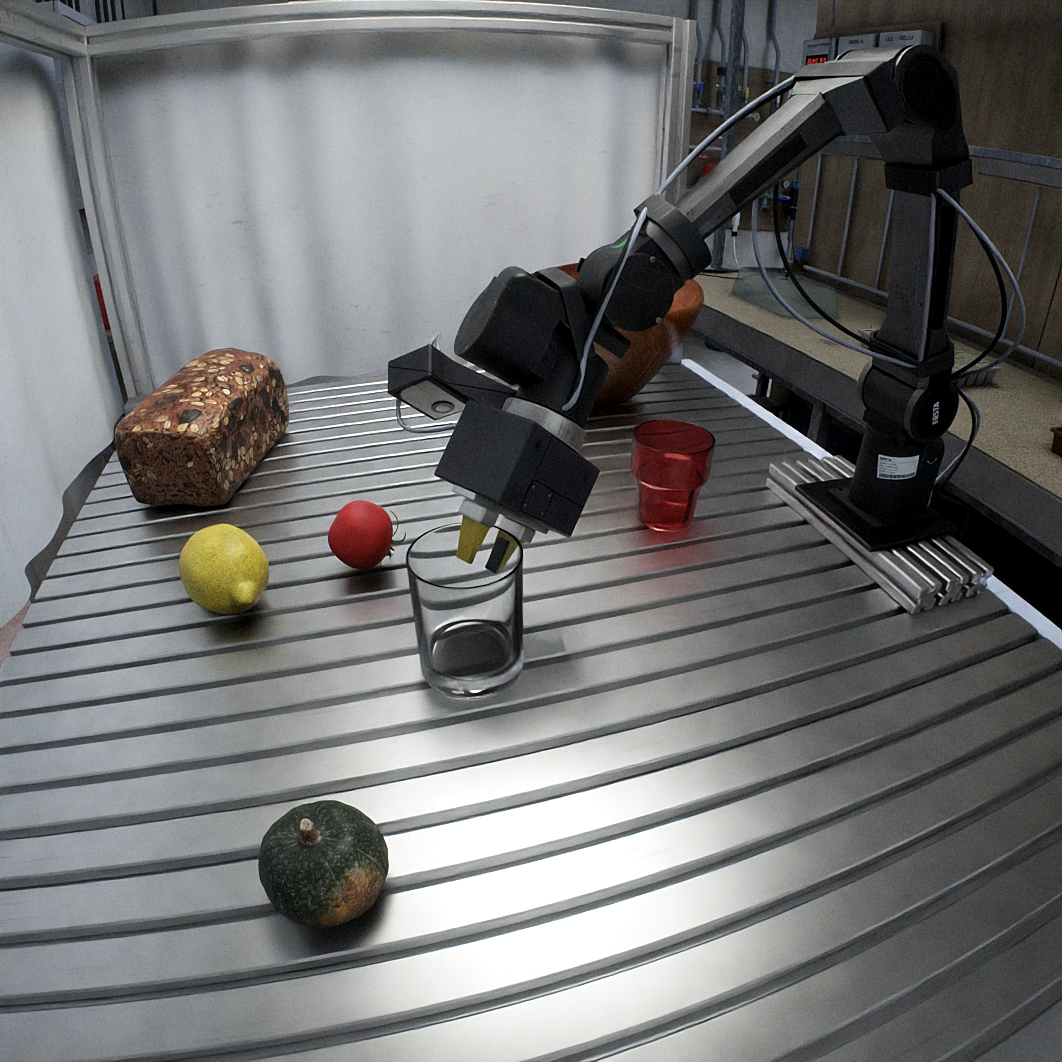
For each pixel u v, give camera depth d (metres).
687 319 0.843
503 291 0.429
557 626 0.561
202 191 0.857
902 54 0.375
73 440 0.775
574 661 0.516
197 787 0.401
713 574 0.614
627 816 0.396
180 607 0.561
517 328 0.438
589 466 0.505
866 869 0.367
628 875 0.361
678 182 1.004
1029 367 1.686
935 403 0.548
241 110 0.813
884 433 0.594
